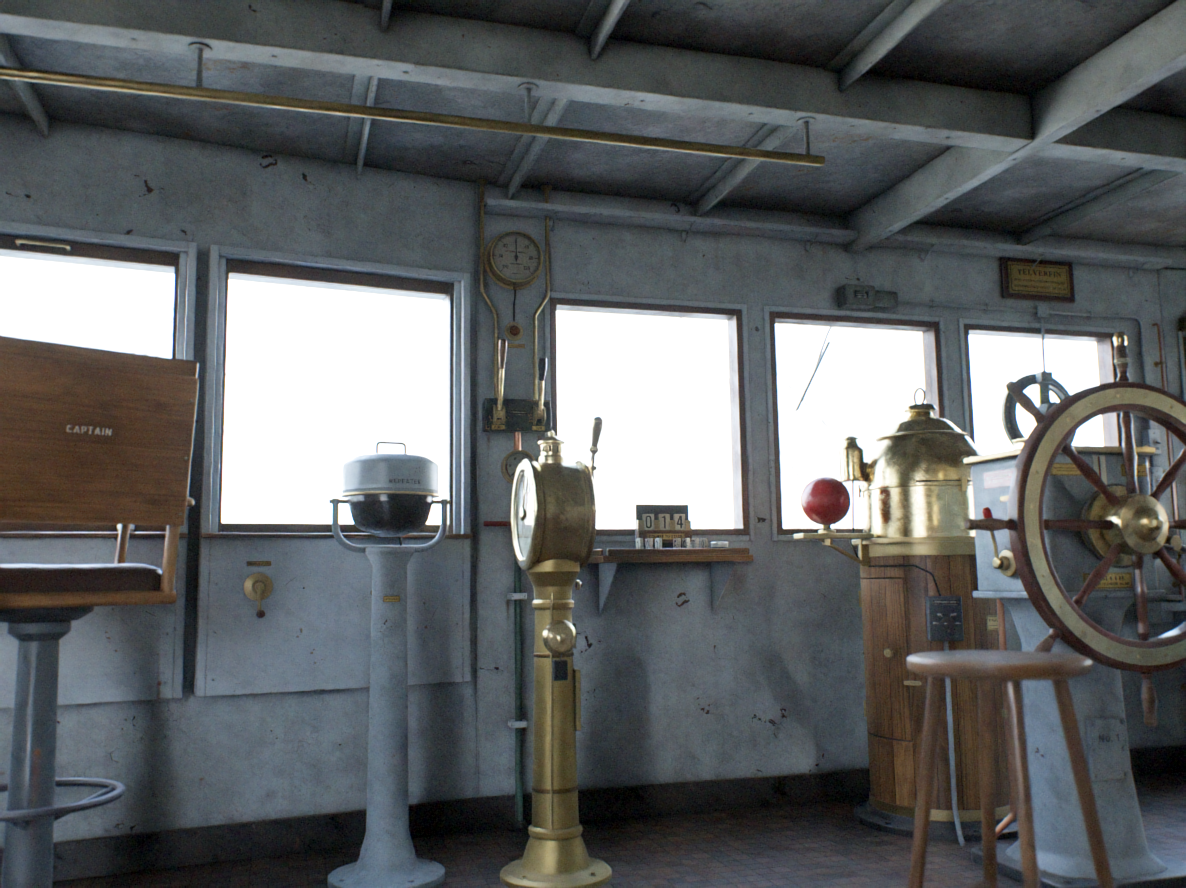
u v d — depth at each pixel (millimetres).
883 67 3072
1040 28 2864
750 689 3984
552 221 3990
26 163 3292
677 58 2932
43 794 2497
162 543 3252
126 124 3382
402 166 3759
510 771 3691
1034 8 2761
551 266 3970
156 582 2582
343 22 2673
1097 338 4662
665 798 3811
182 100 3219
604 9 2719
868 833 3498
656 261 4096
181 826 3248
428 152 3639
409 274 3700
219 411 3394
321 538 3456
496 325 3841
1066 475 2964
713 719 3927
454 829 3576
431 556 3603
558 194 4015
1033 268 4584
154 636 3210
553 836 2985
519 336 3896
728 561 3842
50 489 2375
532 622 3779
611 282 4032
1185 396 4730
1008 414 4505
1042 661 1841
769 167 3817
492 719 3696
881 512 3701
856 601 4157
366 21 2690
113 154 3403
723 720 3938
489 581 3754
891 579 3624
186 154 3499
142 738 3233
